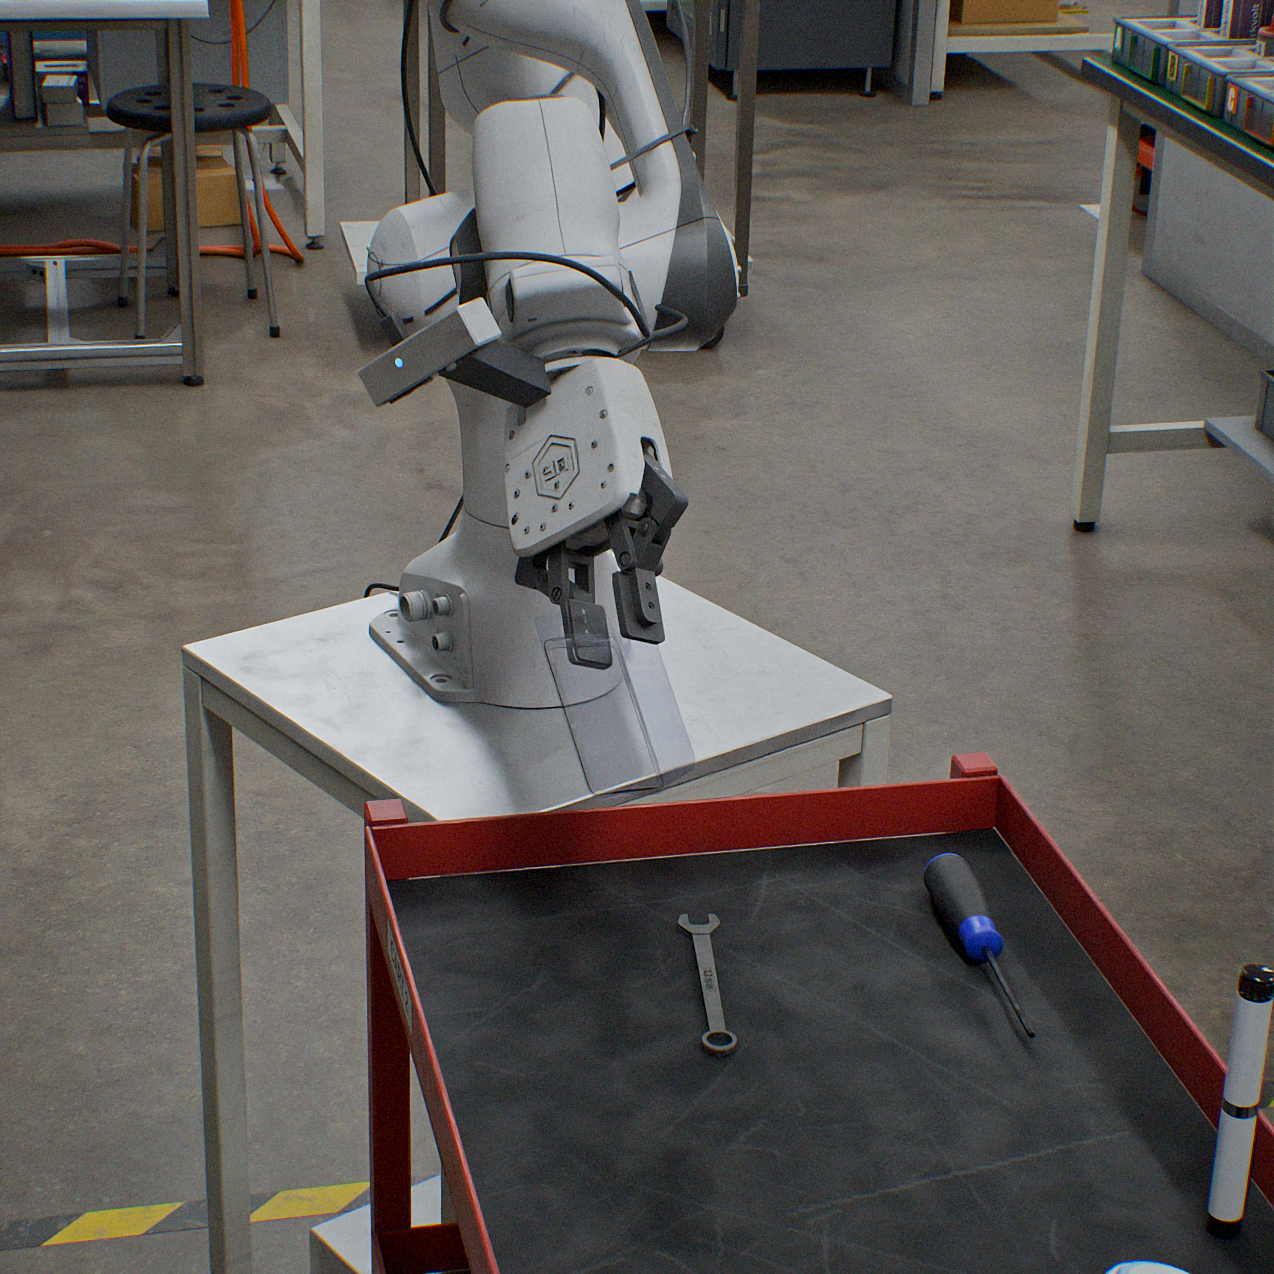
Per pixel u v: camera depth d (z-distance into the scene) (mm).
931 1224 1449
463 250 1698
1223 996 3242
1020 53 8260
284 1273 2710
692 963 1690
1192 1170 1501
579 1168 1487
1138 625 4260
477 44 1943
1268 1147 1471
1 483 4701
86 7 4752
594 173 1647
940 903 1730
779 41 7499
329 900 3399
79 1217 2784
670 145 1752
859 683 2127
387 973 1811
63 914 3350
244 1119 2334
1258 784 3762
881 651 4143
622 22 1761
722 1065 1585
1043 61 8161
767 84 7772
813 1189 1475
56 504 4617
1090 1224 1452
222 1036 2287
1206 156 4025
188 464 4811
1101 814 3667
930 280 5990
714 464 4880
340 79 7689
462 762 1983
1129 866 3534
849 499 4736
